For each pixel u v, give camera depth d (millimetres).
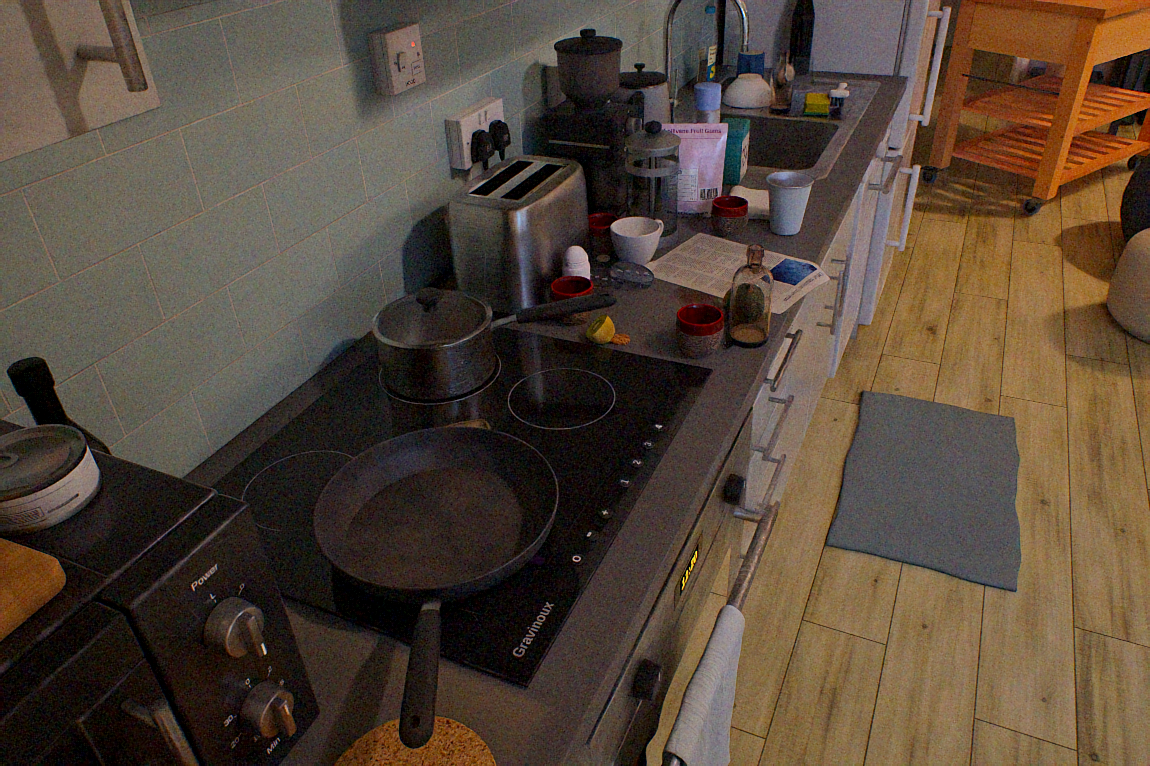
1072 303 3189
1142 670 1840
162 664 574
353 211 1271
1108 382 2749
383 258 1363
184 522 607
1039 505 2283
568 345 1298
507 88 1608
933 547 2160
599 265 1541
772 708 1799
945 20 2461
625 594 884
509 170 1442
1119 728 1727
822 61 2628
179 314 1016
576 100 1628
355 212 1276
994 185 4202
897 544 2170
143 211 942
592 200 1752
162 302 990
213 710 630
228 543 608
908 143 2870
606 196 1768
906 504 2298
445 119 1436
